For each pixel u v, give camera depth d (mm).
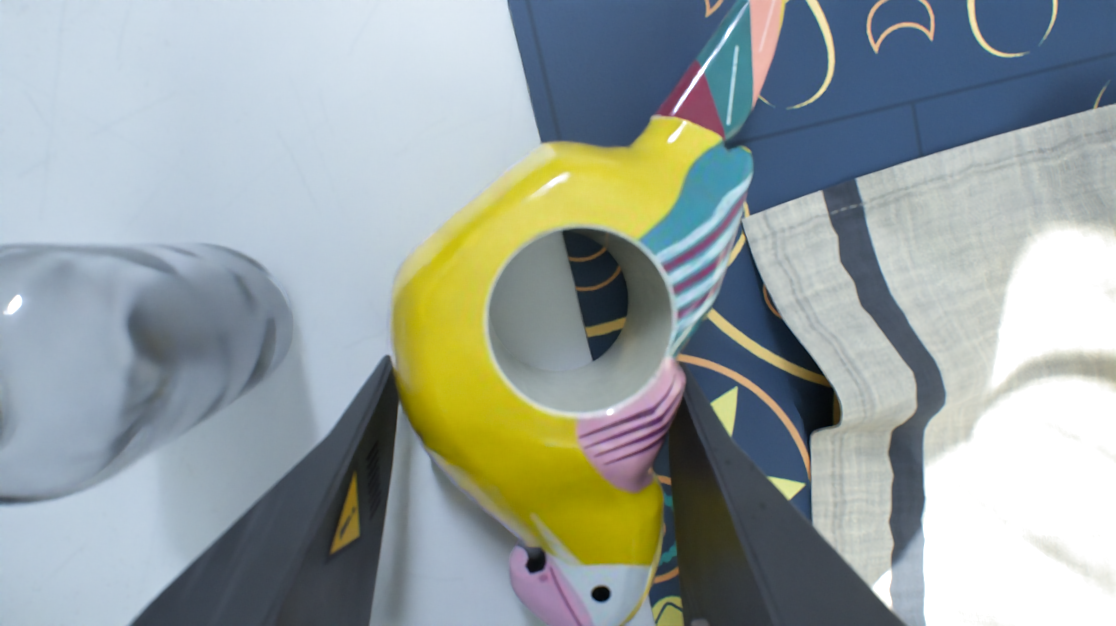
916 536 180
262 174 153
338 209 156
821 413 175
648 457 127
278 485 108
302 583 97
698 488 126
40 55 145
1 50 144
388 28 154
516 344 165
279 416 159
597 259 163
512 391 121
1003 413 180
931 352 166
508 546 169
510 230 118
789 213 168
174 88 149
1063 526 172
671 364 127
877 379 157
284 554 96
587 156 123
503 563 169
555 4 157
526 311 164
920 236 173
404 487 164
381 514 138
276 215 155
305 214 155
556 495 128
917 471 179
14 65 145
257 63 151
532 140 161
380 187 157
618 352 155
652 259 122
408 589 167
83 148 148
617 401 126
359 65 154
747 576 101
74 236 149
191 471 157
